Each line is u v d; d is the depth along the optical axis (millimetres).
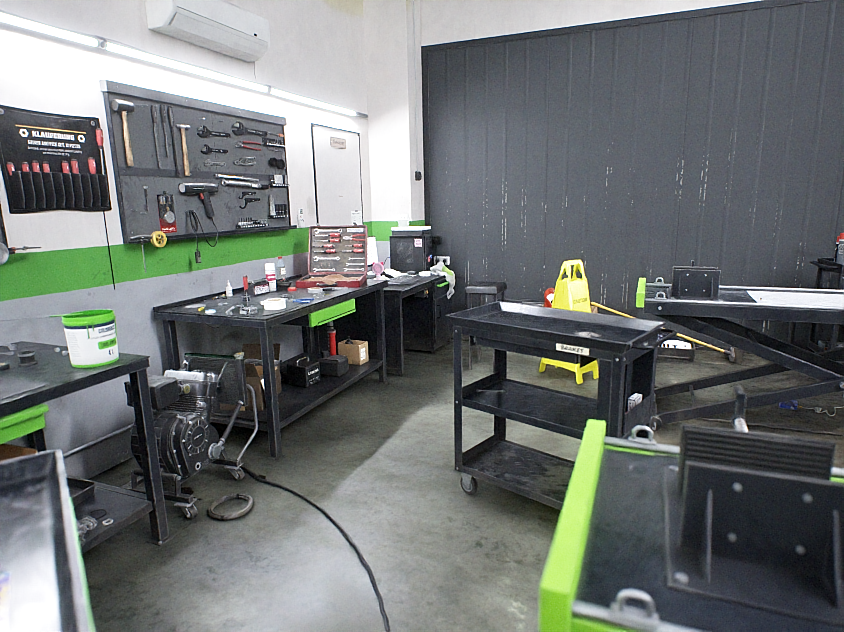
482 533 2421
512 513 2570
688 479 954
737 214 4861
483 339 2500
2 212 2503
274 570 2206
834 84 4421
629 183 5139
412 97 5492
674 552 976
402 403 3993
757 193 4772
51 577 870
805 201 4652
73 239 2819
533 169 5445
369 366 4228
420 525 2490
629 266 5290
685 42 4746
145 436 2292
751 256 4886
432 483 2857
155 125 3193
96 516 2256
